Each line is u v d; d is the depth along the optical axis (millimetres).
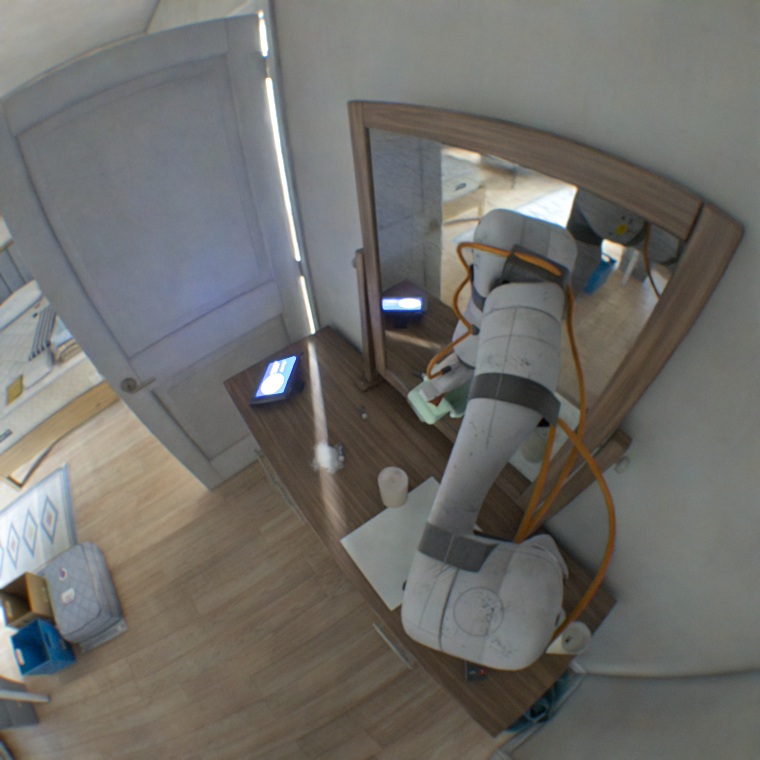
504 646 159
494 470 241
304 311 1536
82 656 1063
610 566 686
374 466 984
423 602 194
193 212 934
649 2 134
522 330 245
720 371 324
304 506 907
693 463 409
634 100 247
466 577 192
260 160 970
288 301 1438
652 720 464
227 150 876
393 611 725
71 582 1187
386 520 875
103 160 633
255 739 963
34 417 1598
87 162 602
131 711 930
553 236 274
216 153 859
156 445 1998
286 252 1279
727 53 109
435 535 215
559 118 341
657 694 555
